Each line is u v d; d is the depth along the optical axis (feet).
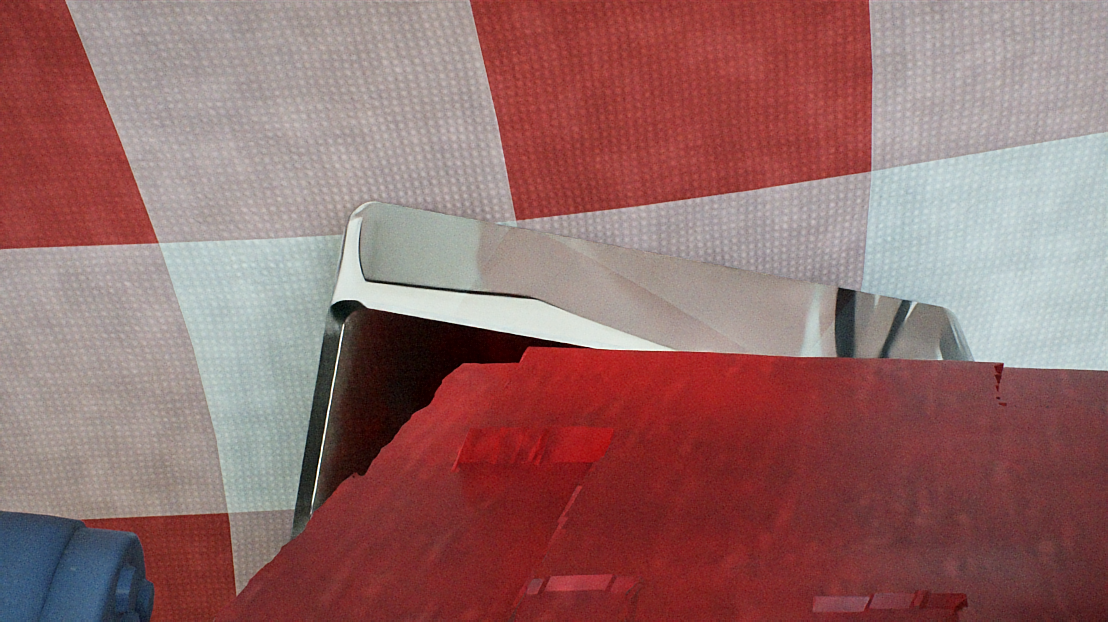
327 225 0.404
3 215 0.401
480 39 0.376
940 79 0.382
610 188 0.399
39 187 0.396
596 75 0.381
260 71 0.380
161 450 0.445
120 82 0.380
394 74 0.381
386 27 0.374
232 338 0.424
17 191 0.397
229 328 0.422
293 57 0.378
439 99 0.385
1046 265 0.413
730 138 0.391
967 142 0.392
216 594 0.476
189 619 0.482
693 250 0.410
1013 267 0.413
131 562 0.315
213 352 0.426
